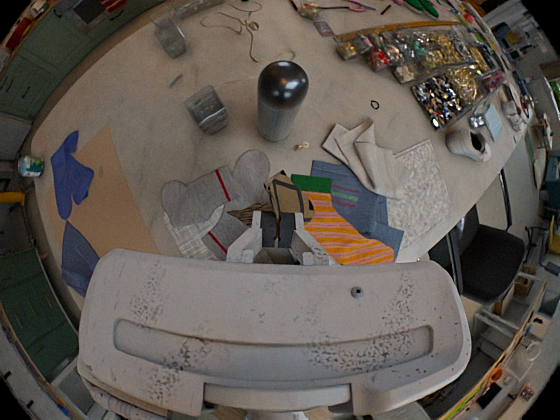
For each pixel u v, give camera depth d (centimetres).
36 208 107.0
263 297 8.7
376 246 46.0
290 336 7.5
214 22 42.0
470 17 38.5
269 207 37.8
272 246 14.0
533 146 145.9
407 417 92.6
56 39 51.4
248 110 44.5
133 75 41.4
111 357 5.4
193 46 42.3
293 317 8.1
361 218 44.6
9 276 50.5
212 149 44.5
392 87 46.4
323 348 7.3
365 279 9.4
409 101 46.9
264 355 7.0
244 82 44.0
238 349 7.1
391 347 7.1
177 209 43.7
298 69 22.0
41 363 42.2
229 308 8.2
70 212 41.9
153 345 6.6
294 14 43.3
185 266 9.4
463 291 63.7
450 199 49.4
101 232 43.3
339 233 45.1
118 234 43.8
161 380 5.4
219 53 43.0
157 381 5.3
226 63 43.3
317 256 11.3
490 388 68.1
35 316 63.2
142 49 40.9
